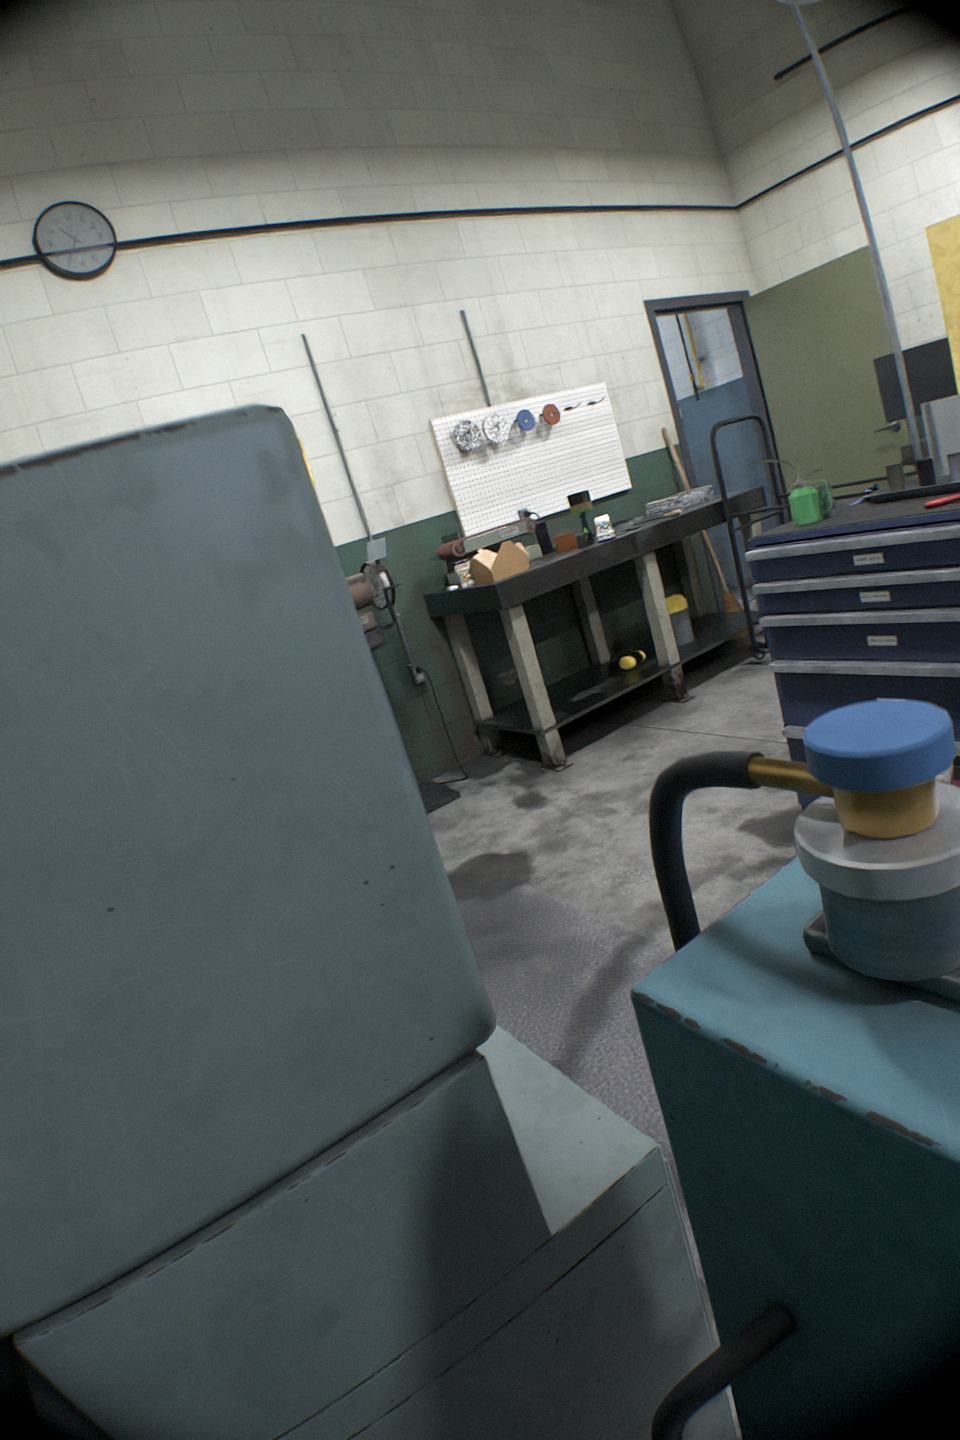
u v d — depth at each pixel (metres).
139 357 2.864
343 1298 0.370
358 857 0.361
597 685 3.680
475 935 2.172
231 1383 0.338
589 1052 1.577
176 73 2.814
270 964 0.341
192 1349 0.327
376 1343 0.382
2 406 2.621
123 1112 0.308
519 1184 0.428
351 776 0.356
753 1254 0.244
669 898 0.299
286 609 0.335
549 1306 0.449
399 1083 0.380
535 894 2.296
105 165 2.718
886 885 0.186
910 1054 0.184
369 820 0.363
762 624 2.062
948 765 0.184
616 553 3.357
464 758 3.775
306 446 3.251
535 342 3.850
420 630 3.600
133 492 0.298
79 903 0.296
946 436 2.028
